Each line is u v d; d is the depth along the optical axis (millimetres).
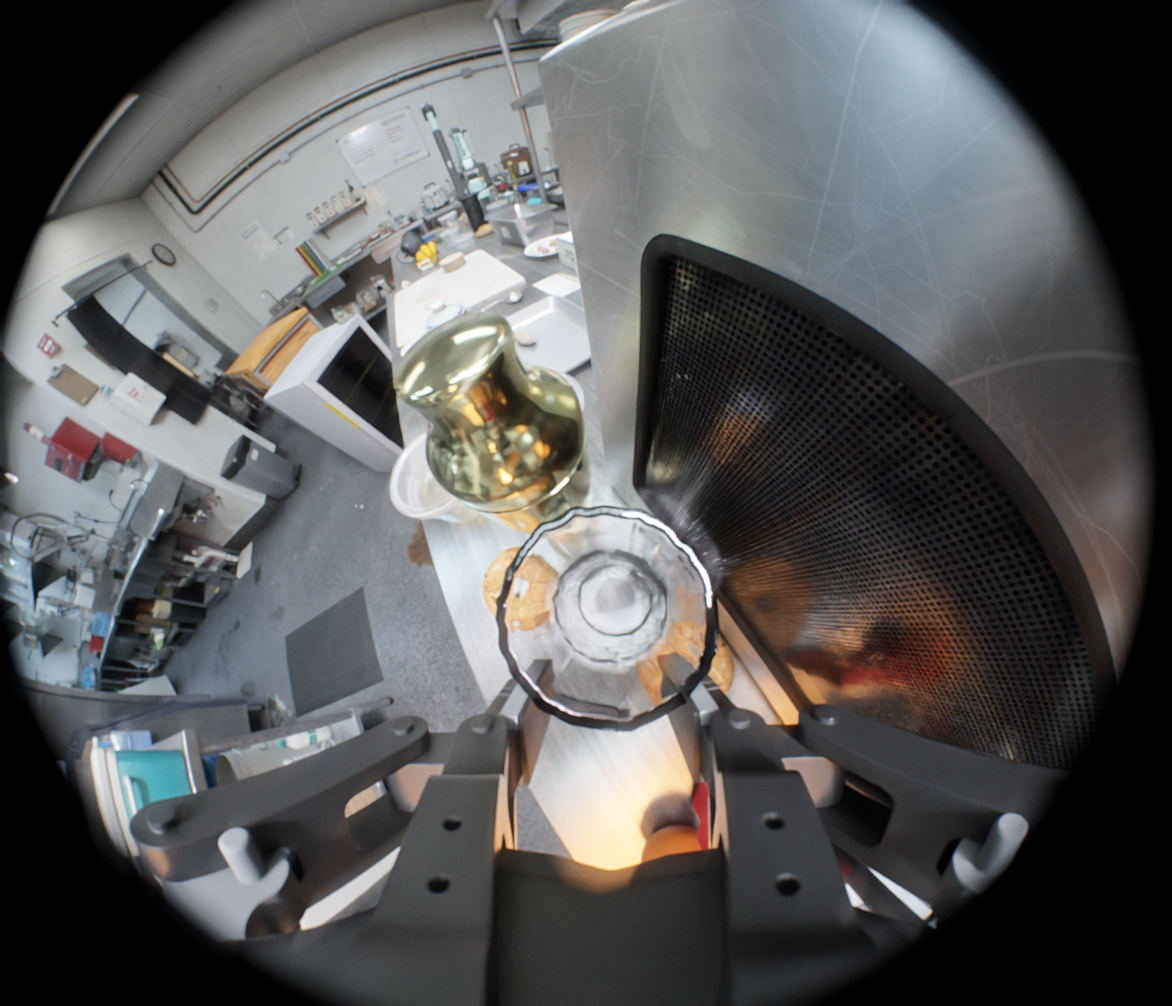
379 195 2046
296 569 1450
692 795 152
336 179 1658
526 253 666
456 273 734
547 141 2320
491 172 2416
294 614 1291
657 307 76
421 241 1153
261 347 1002
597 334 117
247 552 1667
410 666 1051
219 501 1359
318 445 2030
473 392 80
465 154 945
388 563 1325
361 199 1971
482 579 284
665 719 191
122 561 817
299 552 1511
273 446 1993
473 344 78
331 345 899
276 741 648
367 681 1035
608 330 107
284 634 1237
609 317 99
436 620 1136
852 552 56
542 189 818
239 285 1782
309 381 828
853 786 75
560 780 179
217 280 1560
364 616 1201
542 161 2526
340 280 2130
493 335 81
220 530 1497
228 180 934
